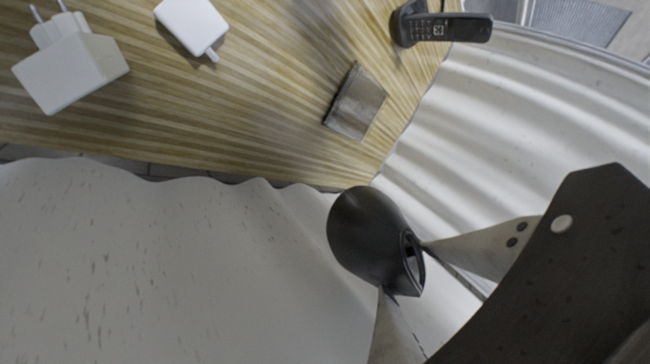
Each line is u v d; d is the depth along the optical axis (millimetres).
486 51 369
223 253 165
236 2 156
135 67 139
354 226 146
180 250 152
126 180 173
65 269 74
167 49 148
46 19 71
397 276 135
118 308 85
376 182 578
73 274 77
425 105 484
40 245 69
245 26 177
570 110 245
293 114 286
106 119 145
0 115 75
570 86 240
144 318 94
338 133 371
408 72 388
